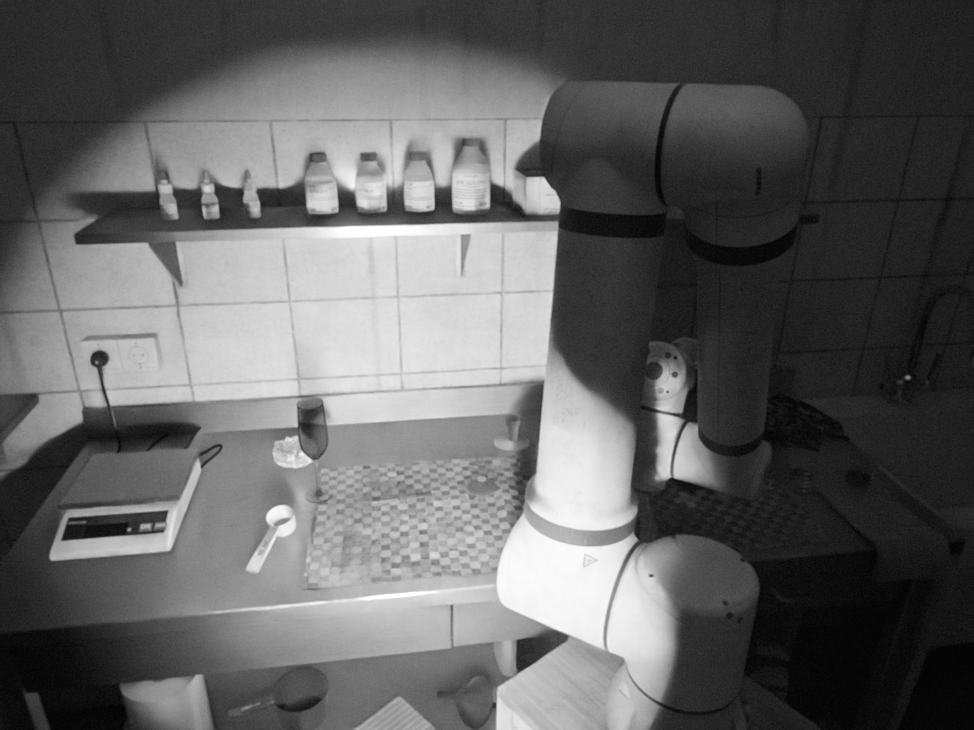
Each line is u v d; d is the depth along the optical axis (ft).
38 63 4.595
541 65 5.042
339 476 5.131
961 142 5.732
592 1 4.924
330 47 4.803
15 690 3.991
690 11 5.042
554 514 3.120
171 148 4.908
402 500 4.863
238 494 4.926
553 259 5.628
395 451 5.465
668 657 3.002
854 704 6.830
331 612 4.011
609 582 3.139
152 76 4.718
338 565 4.249
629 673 3.259
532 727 3.464
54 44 4.567
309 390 5.771
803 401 6.177
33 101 4.677
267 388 5.712
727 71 5.244
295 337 5.576
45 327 5.267
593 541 3.105
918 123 5.616
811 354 6.329
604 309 2.805
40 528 4.566
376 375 5.804
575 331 2.877
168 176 4.976
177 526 4.464
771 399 6.280
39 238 5.016
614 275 2.757
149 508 4.476
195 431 5.621
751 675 5.852
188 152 4.934
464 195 4.850
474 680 5.856
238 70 4.778
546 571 3.221
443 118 5.088
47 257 5.074
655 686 3.100
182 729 5.283
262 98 4.867
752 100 2.390
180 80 4.752
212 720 5.656
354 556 4.325
